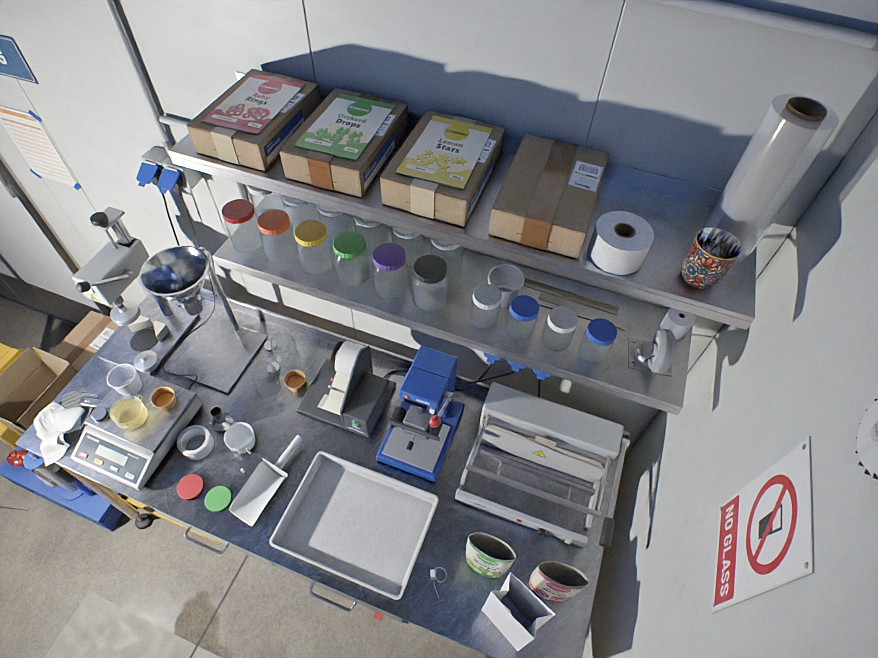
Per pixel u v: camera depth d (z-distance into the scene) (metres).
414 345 1.944
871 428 0.579
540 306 1.365
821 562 0.662
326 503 1.647
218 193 1.688
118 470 1.638
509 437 1.657
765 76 0.901
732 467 1.025
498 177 1.147
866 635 0.545
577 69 1.008
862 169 0.873
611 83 1.005
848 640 0.569
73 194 2.012
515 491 1.669
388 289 1.383
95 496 2.375
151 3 1.235
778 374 0.955
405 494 1.671
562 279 1.422
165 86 1.420
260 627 2.223
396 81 1.166
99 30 1.353
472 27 1.019
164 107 1.482
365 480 1.694
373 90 1.204
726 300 0.962
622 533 1.685
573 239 0.976
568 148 1.099
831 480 0.697
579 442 1.530
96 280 1.632
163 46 1.320
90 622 2.206
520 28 0.989
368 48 1.130
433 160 1.057
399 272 1.419
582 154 1.091
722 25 0.868
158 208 1.874
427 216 1.060
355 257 1.446
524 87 1.073
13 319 3.119
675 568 1.146
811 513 0.715
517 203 0.995
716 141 1.014
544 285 1.404
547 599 1.484
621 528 1.718
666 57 0.936
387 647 2.196
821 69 0.862
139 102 1.503
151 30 1.295
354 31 1.112
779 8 0.822
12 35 1.479
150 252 2.132
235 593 2.297
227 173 1.157
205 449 1.703
